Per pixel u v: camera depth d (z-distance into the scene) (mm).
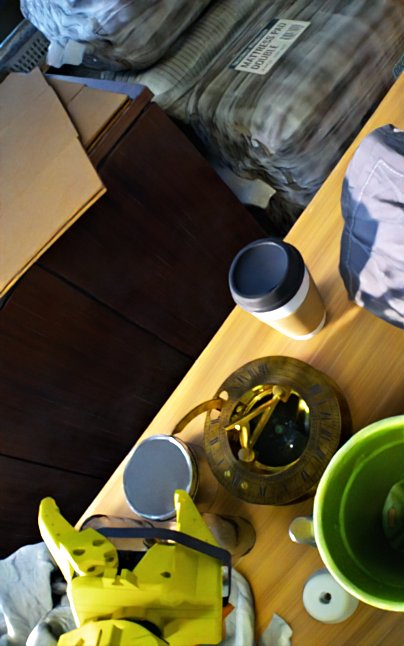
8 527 818
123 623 161
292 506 401
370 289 388
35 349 686
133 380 851
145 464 440
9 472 760
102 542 202
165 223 732
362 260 380
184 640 183
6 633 437
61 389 754
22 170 661
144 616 172
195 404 495
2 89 929
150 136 640
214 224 798
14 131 749
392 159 319
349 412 383
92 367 775
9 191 657
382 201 334
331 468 288
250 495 377
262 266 383
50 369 721
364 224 362
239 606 367
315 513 282
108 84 667
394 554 324
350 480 303
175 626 179
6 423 711
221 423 415
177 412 504
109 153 633
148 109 617
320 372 411
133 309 773
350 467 298
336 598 333
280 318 394
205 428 422
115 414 862
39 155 649
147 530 208
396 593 248
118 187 649
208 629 180
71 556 190
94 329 741
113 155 619
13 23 2941
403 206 315
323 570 357
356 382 413
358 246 382
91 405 813
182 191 722
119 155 624
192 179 723
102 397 821
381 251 355
